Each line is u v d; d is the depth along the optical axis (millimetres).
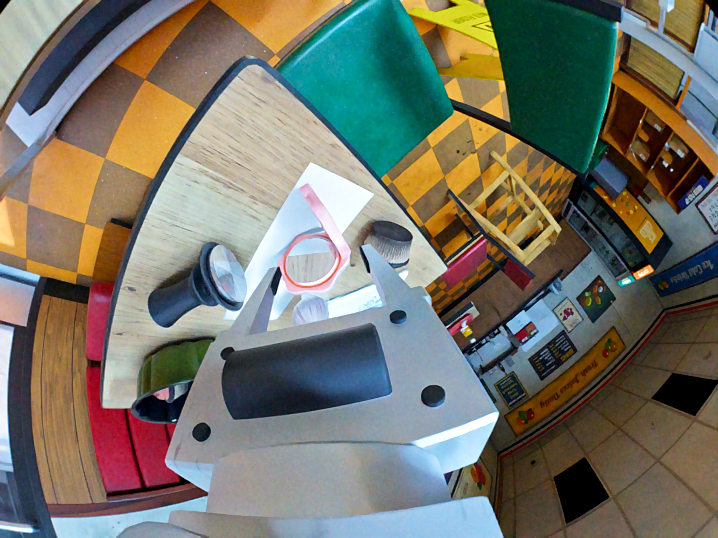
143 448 552
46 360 420
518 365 4110
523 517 1758
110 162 517
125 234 644
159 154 625
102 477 350
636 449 1182
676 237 1611
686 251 1467
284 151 189
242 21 424
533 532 1379
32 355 365
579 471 1771
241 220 222
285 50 572
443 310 4566
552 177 2388
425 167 1359
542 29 157
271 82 136
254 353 66
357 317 92
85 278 722
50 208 423
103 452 410
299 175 216
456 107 547
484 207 2123
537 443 3374
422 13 541
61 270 598
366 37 319
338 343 64
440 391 55
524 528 1547
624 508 692
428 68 418
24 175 259
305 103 162
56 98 180
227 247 238
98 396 513
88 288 757
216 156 160
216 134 147
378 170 622
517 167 1825
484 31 477
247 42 492
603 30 83
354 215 295
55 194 413
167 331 279
